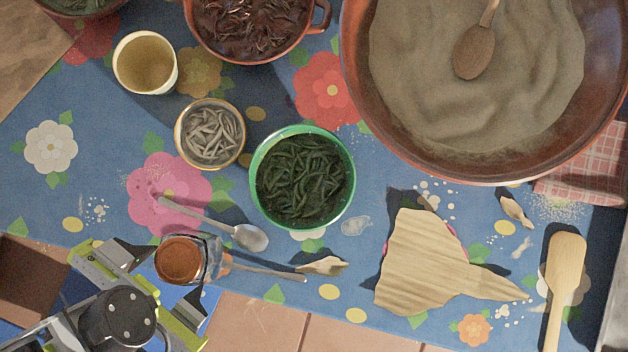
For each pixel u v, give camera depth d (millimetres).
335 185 872
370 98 817
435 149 837
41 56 922
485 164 820
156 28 926
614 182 906
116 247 687
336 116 920
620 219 913
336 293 909
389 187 915
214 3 880
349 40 803
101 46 925
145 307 567
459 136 851
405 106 855
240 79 922
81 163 918
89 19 884
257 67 923
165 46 849
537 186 905
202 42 860
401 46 864
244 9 877
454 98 856
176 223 914
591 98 820
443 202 914
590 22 837
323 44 924
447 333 907
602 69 820
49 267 1670
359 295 909
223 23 883
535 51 864
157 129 919
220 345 1661
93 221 914
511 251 911
